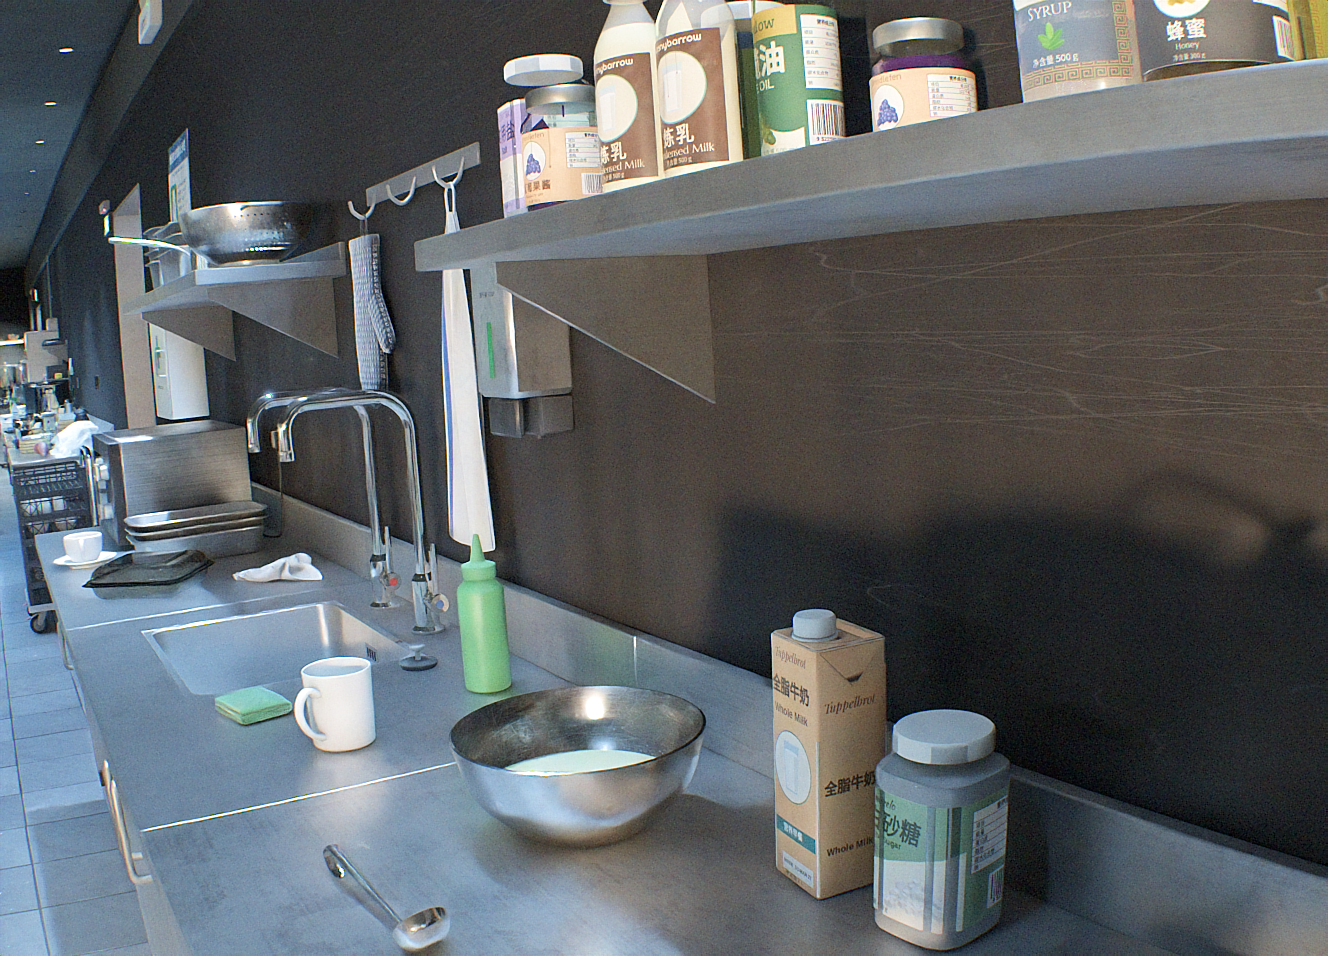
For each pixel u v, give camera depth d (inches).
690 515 50.63
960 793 30.84
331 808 45.49
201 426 117.86
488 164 63.77
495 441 67.31
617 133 35.50
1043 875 33.70
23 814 129.95
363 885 37.01
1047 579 33.89
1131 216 29.52
